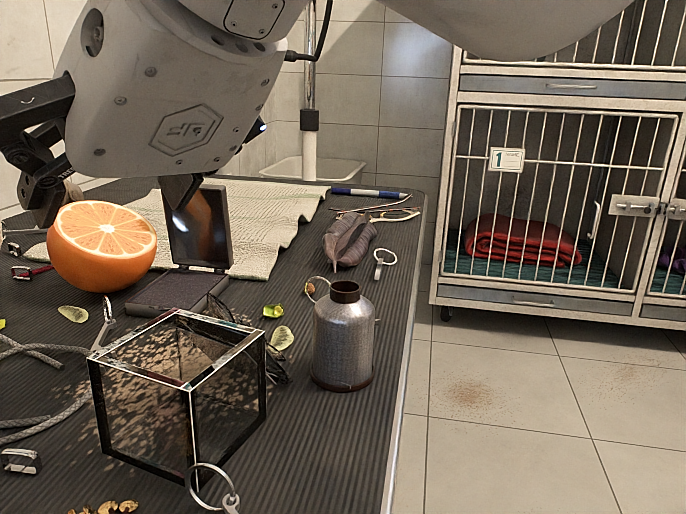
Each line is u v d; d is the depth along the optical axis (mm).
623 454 1239
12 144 254
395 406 374
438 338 1736
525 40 171
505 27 164
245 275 567
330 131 2247
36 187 288
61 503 280
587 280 1757
